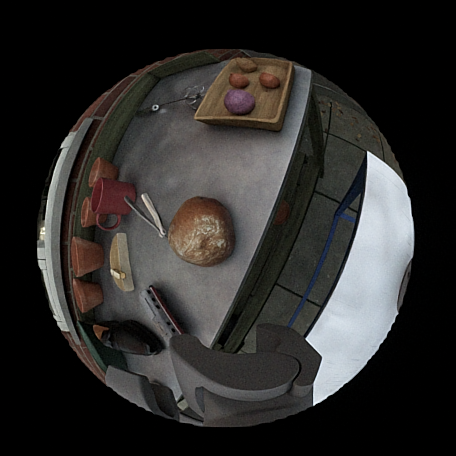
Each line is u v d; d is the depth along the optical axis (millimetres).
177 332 288
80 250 385
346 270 211
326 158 915
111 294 468
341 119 805
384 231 177
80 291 410
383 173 168
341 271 219
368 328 178
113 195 330
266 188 245
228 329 957
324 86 663
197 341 123
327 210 936
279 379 63
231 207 270
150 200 357
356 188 320
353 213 853
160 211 342
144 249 368
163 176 341
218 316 282
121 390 100
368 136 703
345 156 846
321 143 535
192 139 308
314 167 786
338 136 850
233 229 269
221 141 278
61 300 393
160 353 364
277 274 888
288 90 191
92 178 414
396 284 154
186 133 315
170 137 337
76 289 467
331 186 915
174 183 325
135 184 390
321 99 848
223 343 939
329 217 932
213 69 290
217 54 465
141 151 387
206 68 301
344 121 795
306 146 972
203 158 295
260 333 148
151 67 312
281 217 856
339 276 220
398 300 137
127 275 385
